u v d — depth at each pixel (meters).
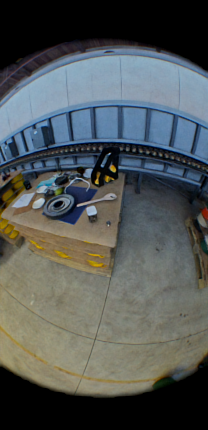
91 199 0.773
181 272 0.981
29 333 0.478
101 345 0.507
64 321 0.690
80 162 1.944
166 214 1.669
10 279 0.926
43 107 1.005
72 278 1.046
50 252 1.121
